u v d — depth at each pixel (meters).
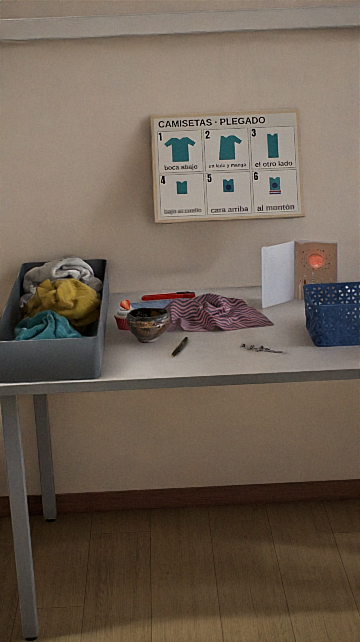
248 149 3.261
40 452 3.521
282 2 3.185
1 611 3.117
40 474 3.544
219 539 3.455
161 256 3.405
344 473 3.653
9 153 3.293
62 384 2.720
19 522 2.862
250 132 3.263
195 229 3.383
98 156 3.304
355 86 3.265
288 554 3.353
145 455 3.609
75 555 3.395
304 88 3.262
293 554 3.352
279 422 3.589
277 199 3.257
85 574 3.288
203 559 3.344
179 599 3.141
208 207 3.253
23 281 3.360
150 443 3.597
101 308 2.916
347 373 2.736
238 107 3.273
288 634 2.960
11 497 2.839
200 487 3.643
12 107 3.252
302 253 3.226
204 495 3.647
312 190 3.357
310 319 2.940
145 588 3.203
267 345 2.918
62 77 3.230
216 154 3.259
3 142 3.282
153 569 3.300
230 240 3.397
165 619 3.049
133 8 3.177
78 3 3.168
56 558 3.382
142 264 3.411
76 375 2.723
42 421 3.488
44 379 2.723
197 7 3.182
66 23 3.145
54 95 3.245
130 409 3.558
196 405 3.561
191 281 3.433
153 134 3.258
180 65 3.230
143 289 3.436
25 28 3.145
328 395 3.565
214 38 3.210
